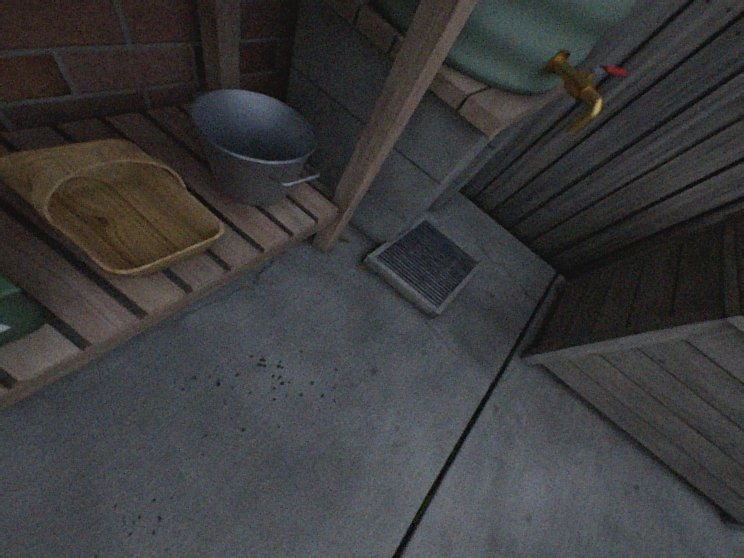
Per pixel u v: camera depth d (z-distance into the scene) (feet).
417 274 3.250
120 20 1.821
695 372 2.386
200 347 2.298
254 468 2.080
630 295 2.933
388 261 3.156
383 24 1.842
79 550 1.664
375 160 1.965
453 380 2.966
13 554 1.581
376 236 3.311
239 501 1.975
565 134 3.388
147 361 2.138
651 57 2.718
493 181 4.235
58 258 1.561
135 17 1.856
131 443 1.917
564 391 3.420
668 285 2.671
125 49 1.941
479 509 2.497
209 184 2.084
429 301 3.103
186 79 2.334
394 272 3.112
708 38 2.536
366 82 2.230
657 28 2.621
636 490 3.152
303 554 1.975
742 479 2.849
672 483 3.366
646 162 3.177
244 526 1.931
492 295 3.711
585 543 2.698
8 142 1.798
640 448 3.435
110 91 2.061
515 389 3.186
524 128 3.558
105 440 1.882
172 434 2.006
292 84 2.597
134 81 2.110
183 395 2.123
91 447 1.848
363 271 3.176
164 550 1.769
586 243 4.046
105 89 2.034
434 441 2.619
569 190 3.735
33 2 1.538
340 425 2.405
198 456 2.002
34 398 1.860
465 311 3.433
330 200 2.536
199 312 2.410
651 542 2.940
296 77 2.530
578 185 3.646
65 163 1.277
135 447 1.915
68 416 1.874
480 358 3.207
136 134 2.057
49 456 1.775
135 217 1.777
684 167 3.056
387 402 2.628
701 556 3.070
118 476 1.833
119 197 1.798
